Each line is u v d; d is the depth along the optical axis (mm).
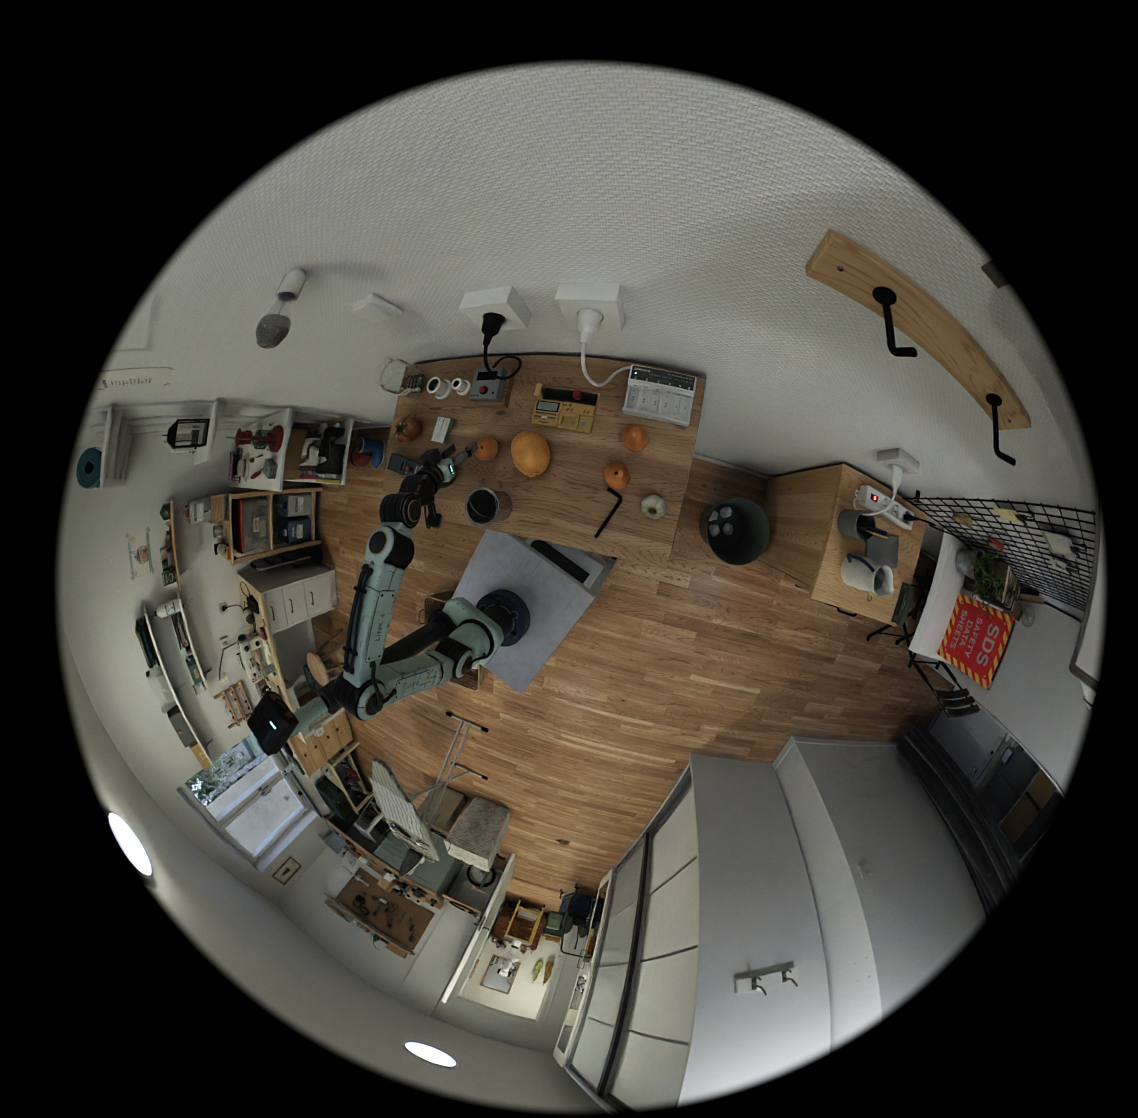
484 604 861
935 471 315
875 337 153
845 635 1270
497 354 547
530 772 1982
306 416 1037
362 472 1639
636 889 1427
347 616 2010
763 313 232
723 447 971
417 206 98
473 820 1984
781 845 942
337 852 1936
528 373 529
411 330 402
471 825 1924
